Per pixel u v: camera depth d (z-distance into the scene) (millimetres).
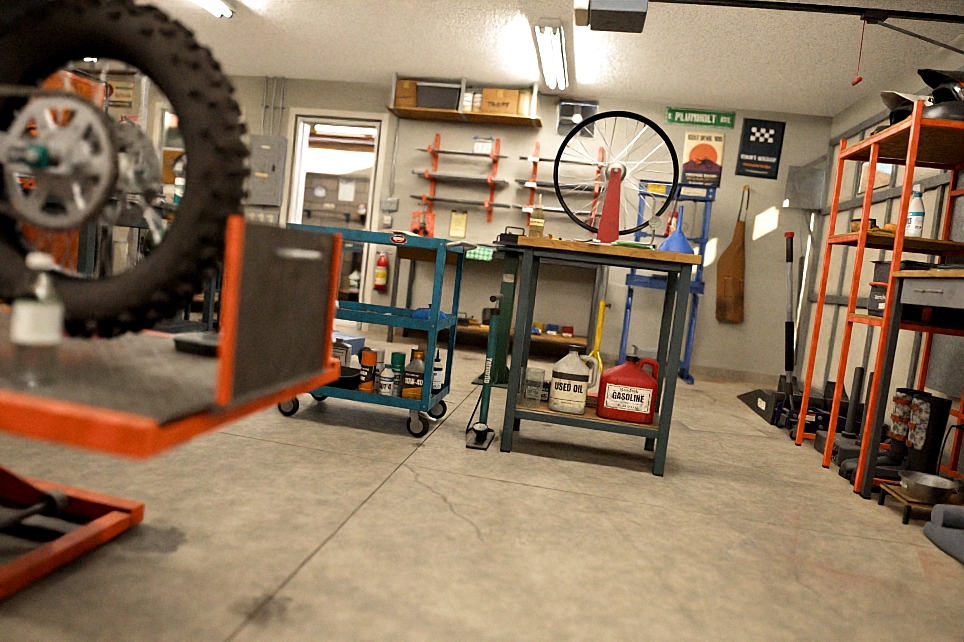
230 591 1335
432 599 1402
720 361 5492
